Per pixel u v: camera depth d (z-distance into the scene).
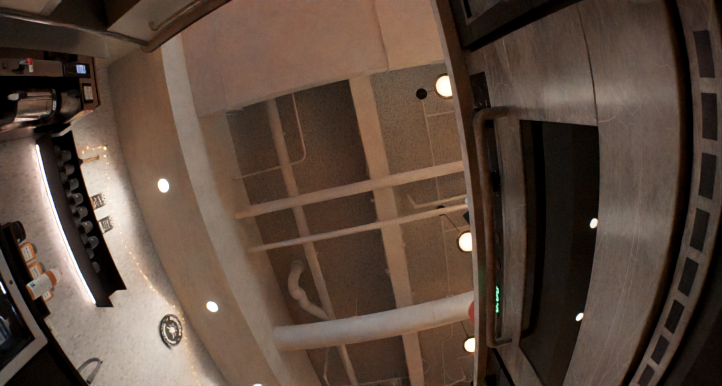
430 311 2.920
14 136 0.936
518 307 0.408
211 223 2.388
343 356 3.637
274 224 3.420
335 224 3.415
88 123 1.701
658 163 0.128
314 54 2.303
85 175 1.640
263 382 2.783
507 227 0.419
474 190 0.500
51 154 1.200
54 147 1.243
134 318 1.835
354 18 2.221
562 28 0.190
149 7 0.355
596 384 0.198
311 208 3.369
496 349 0.533
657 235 0.135
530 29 0.237
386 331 2.912
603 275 0.202
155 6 0.363
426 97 2.982
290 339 2.980
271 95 2.464
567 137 0.279
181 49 2.219
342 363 4.006
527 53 0.259
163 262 2.389
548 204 0.350
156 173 2.167
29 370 0.524
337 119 3.103
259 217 3.393
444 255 3.529
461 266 3.568
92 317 1.417
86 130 1.677
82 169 1.613
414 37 2.261
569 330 0.314
